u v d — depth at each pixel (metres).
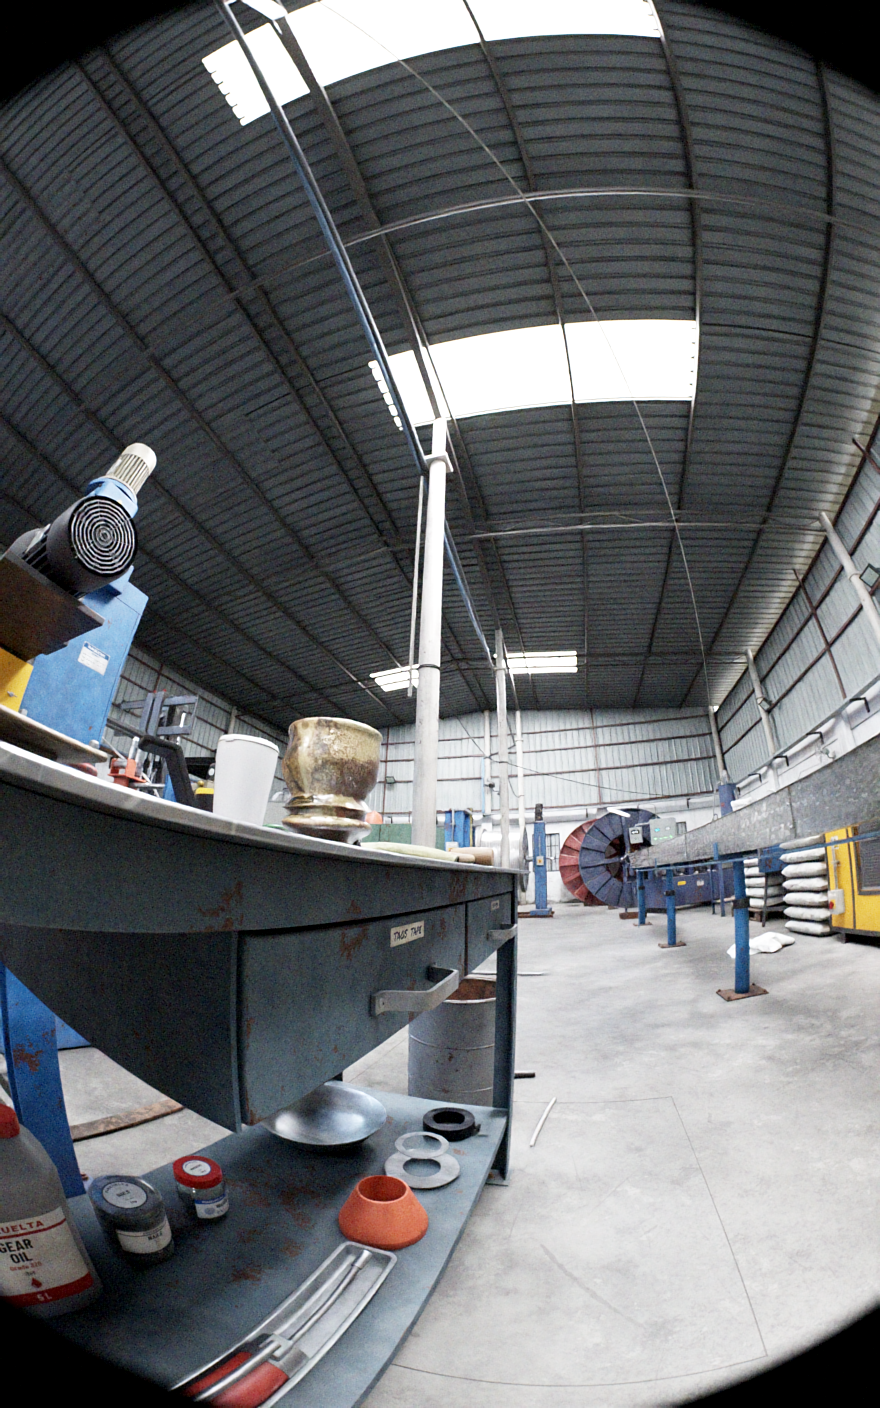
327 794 0.310
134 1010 0.156
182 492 5.595
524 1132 0.821
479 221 2.435
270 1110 0.139
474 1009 1.019
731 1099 0.752
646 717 12.710
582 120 1.194
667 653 9.375
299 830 0.300
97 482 1.343
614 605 8.249
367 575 8.072
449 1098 0.898
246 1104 0.129
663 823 7.879
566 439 4.933
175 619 8.508
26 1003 0.379
